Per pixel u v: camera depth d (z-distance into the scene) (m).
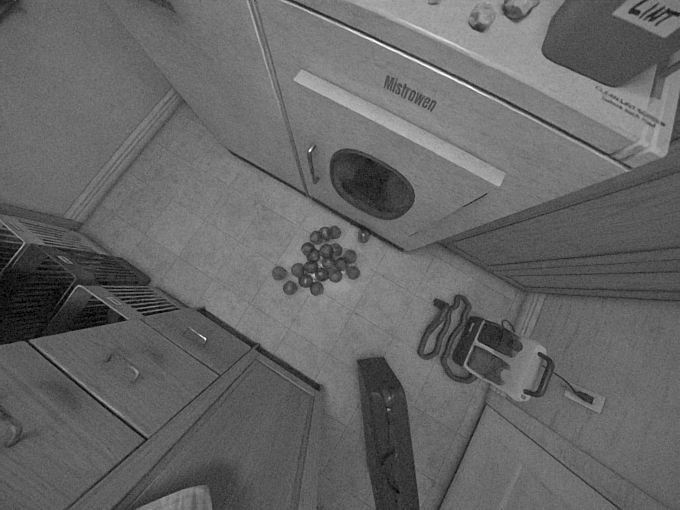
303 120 0.474
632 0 0.166
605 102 0.225
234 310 1.068
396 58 0.283
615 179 0.398
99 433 0.347
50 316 0.712
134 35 0.580
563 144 0.264
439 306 1.055
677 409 0.488
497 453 0.822
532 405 0.805
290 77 0.419
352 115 0.380
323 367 1.022
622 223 0.468
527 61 0.233
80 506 0.260
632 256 0.527
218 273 1.101
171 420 0.441
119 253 1.116
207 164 1.216
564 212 0.533
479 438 0.922
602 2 0.176
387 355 1.034
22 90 0.740
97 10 0.800
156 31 0.510
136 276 1.092
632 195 0.405
